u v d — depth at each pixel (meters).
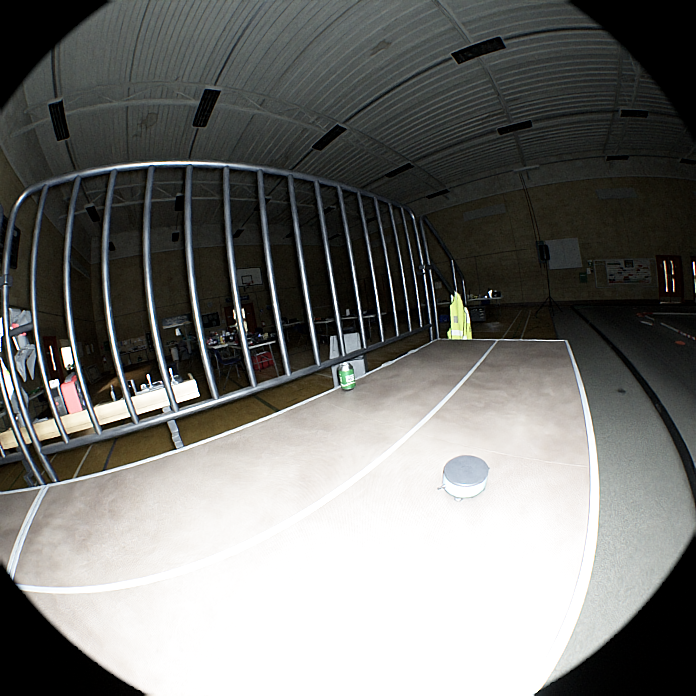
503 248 9.239
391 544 0.264
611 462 0.611
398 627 0.117
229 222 0.731
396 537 0.276
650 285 3.425
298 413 0.831
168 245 9.909
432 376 0.976
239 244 12.704
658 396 0.653
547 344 1.005
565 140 4.078
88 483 0.323
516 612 0.074
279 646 0.092
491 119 4.598
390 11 1.230
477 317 6.624
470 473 0.330
